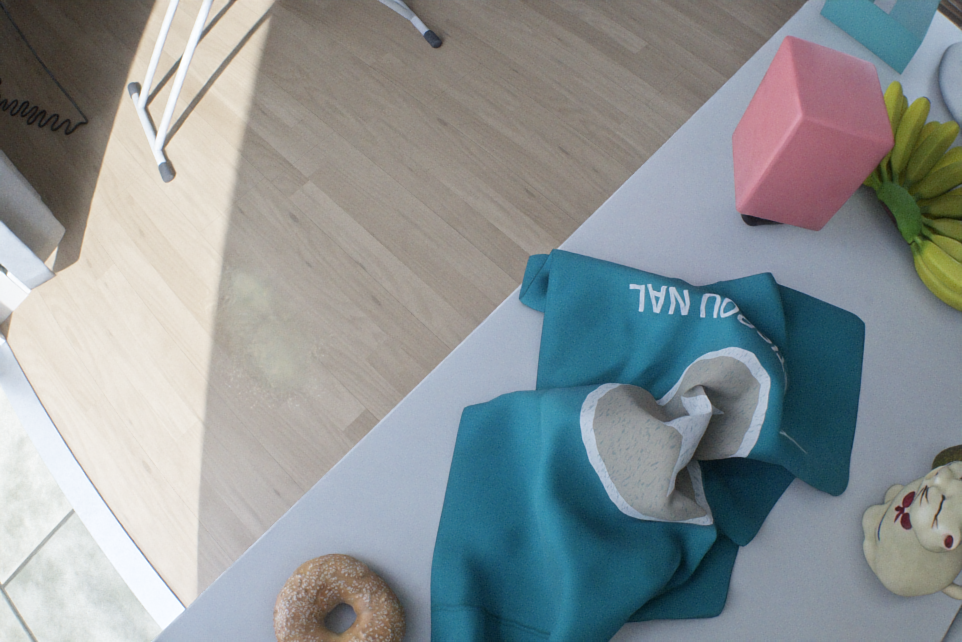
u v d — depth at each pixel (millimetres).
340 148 1472
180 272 1353
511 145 1476
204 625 415
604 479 419
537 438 453
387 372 1275
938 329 505
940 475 359
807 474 417
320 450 1216
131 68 1594
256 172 1449
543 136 1488
